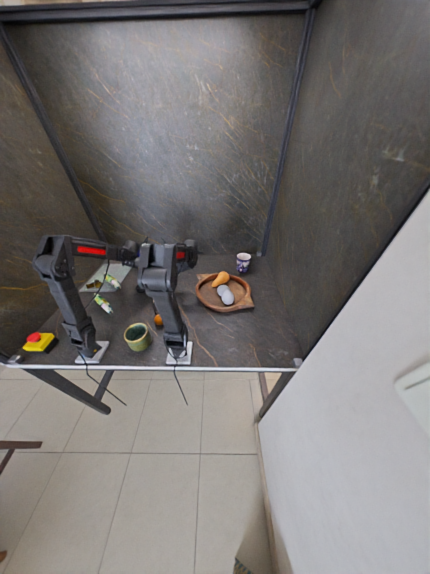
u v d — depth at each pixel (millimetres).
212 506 922
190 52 681
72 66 710
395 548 251
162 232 1185
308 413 491
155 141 864
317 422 447
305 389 507
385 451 266
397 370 247
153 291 435
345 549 351
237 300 908
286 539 655
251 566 791
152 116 804
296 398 565
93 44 673
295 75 700
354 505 327
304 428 514
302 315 698
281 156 872
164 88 746
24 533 867
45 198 827
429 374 204
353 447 328
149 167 937
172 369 692
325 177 549
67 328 602
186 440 1126
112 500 943
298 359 642
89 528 875
